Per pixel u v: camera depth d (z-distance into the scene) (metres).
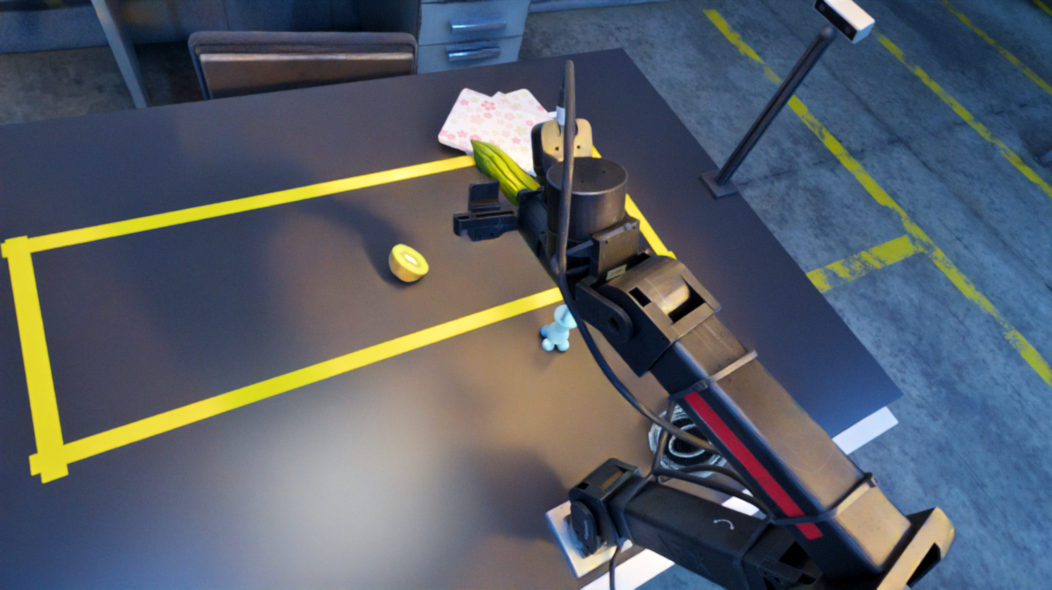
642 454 0.813
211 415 0.709
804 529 0.387
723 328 0.427
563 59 1.259
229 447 0.694
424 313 0.851
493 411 0.795
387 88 1.083
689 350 0.409
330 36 1.153
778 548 0.449
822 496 0.371
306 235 0.874
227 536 0.646
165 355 0.734
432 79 1.126
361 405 0.757
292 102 1.010
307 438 0.720
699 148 1.205
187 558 0.627
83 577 0.599
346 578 0.651
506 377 0.827
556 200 0.435
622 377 0.871
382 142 1.009
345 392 0.762
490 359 0.836
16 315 0.719
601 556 0.716
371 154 0.989
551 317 0.899
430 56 1.999
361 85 1.072
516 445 0.777
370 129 1.019
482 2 1.917
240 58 1.096
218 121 0.950
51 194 0.814
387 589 0.655
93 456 0.658
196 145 0.915
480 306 0.879
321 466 0.707
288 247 0.856
